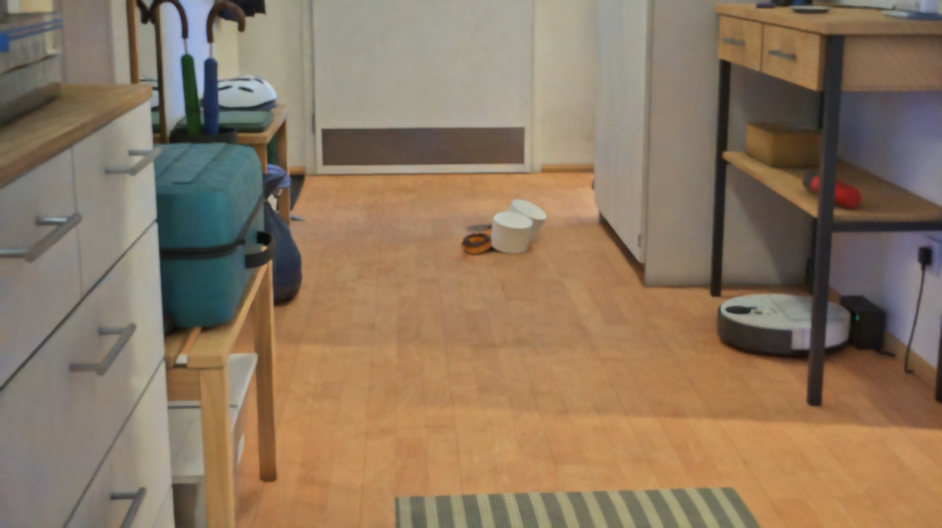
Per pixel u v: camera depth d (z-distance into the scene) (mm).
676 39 3897
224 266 1920
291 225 4977
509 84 6027
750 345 3350
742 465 2650
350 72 5977
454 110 6041
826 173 2872
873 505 2458
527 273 4232
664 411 2962
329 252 4530
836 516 2410
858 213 2933
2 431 1070
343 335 3551
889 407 2985
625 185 4287
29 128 1277
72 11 3309
